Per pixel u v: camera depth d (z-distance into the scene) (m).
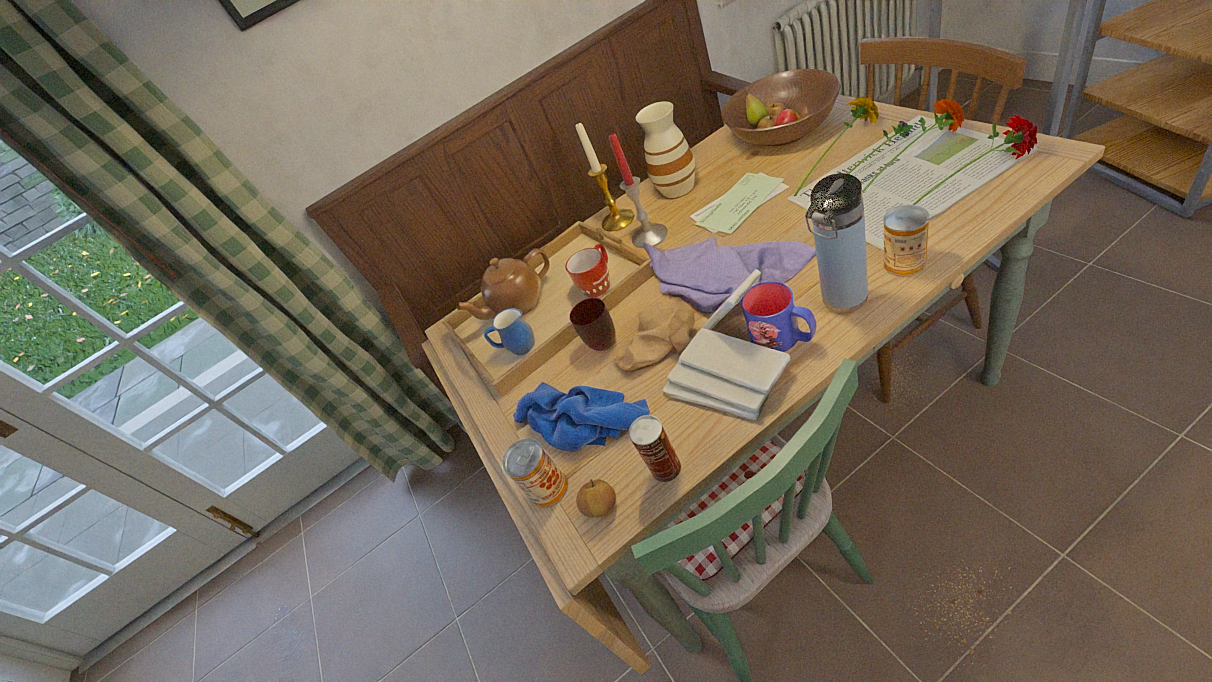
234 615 1.994
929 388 1.659
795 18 2.077
